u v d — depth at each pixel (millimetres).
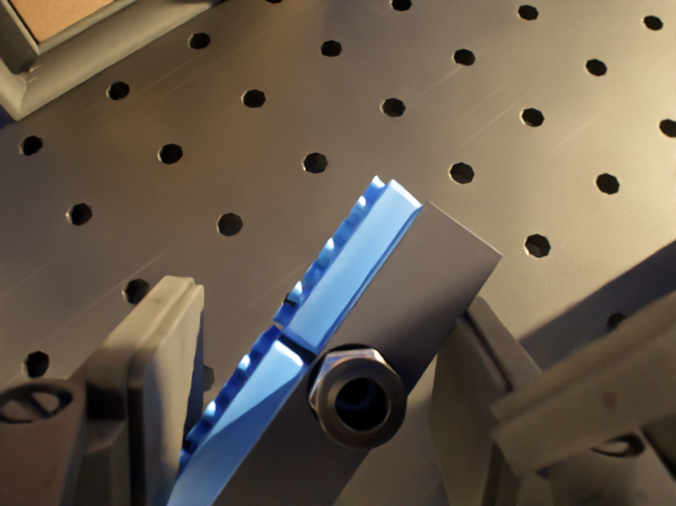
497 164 277
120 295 251
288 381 98
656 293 253
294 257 258
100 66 294
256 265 257
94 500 67
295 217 266
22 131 282
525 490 69
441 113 288
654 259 259
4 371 237
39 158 277
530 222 266
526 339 245
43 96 284
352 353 93
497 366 81
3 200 268
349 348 103
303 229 263
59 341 242
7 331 244
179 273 255
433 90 294
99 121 285
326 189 271
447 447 99
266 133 283
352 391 113
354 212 103
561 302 251
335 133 283
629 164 278
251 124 285
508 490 73
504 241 262
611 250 261
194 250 259
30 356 242
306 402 97
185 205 268
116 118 286
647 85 297
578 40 308
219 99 290
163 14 298
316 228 264
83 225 263
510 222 266
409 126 285
